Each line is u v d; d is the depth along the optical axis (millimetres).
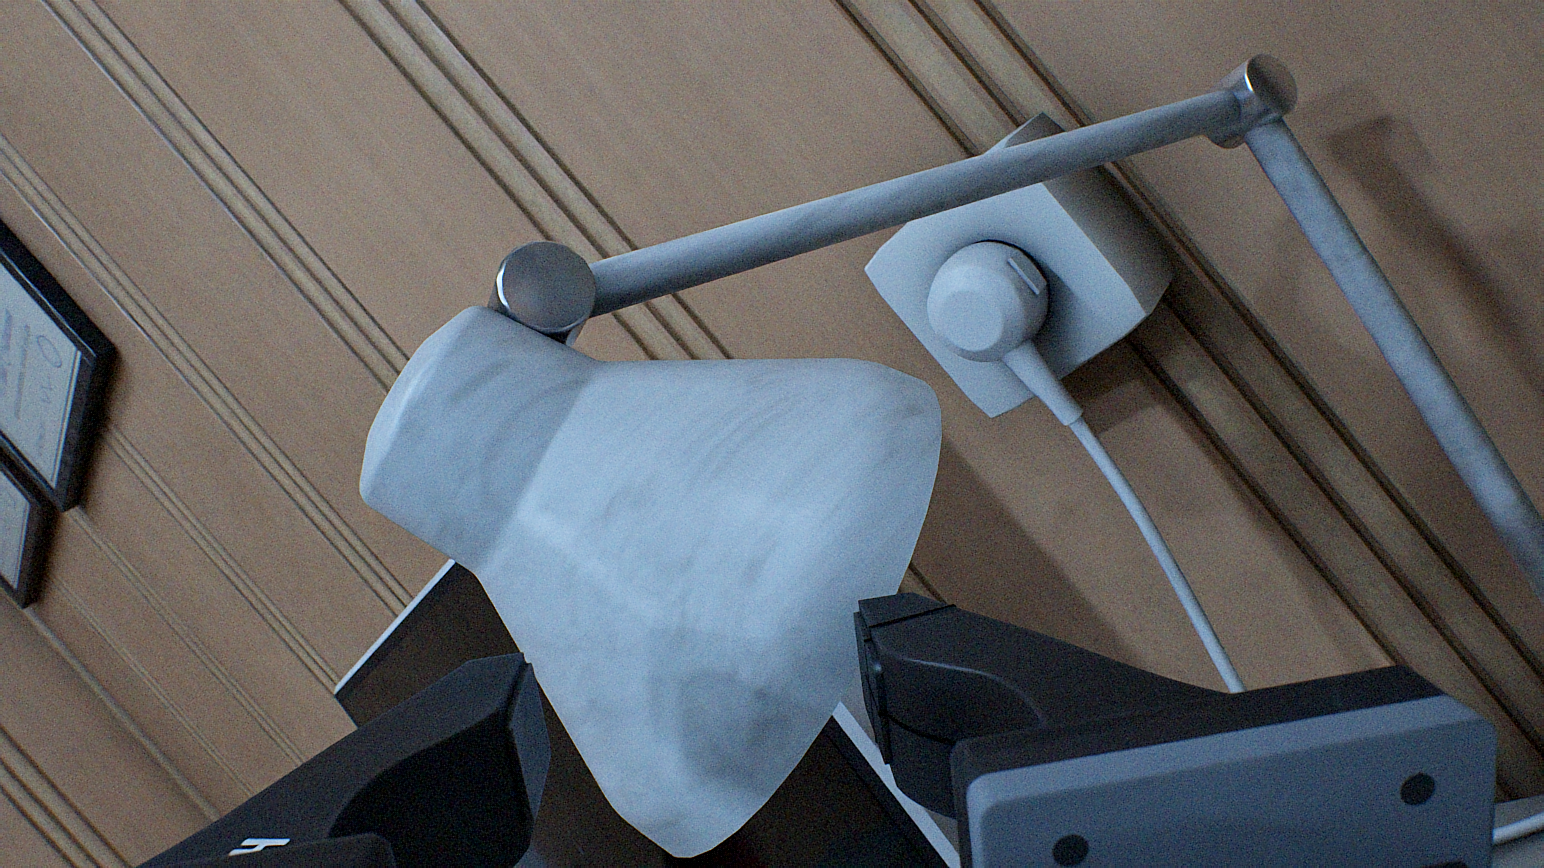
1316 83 348
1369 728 84
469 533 187
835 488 173
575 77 503
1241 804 83
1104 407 447
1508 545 310
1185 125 295
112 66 694
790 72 445
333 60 583
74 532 1171
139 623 1207
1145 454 448
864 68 427
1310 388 402
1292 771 83
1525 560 307
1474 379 367
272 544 922
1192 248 399
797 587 167
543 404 186
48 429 1025
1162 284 388
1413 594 420
